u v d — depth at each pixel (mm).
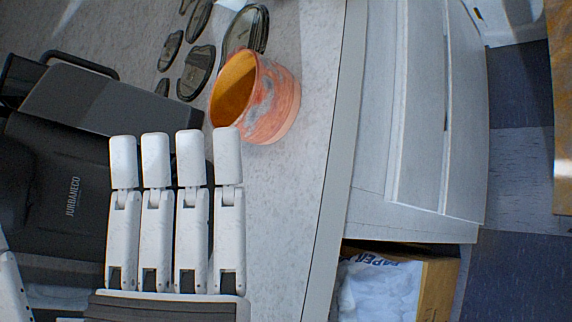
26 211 245
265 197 316
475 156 624
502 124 796
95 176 377
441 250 862
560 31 190
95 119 368
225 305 120
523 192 710
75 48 675
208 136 450
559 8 192
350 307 631
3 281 122
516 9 647
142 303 121
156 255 143
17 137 312
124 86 393
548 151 674
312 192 268
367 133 362
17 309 118
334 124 272
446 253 847
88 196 370
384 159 387
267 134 303
